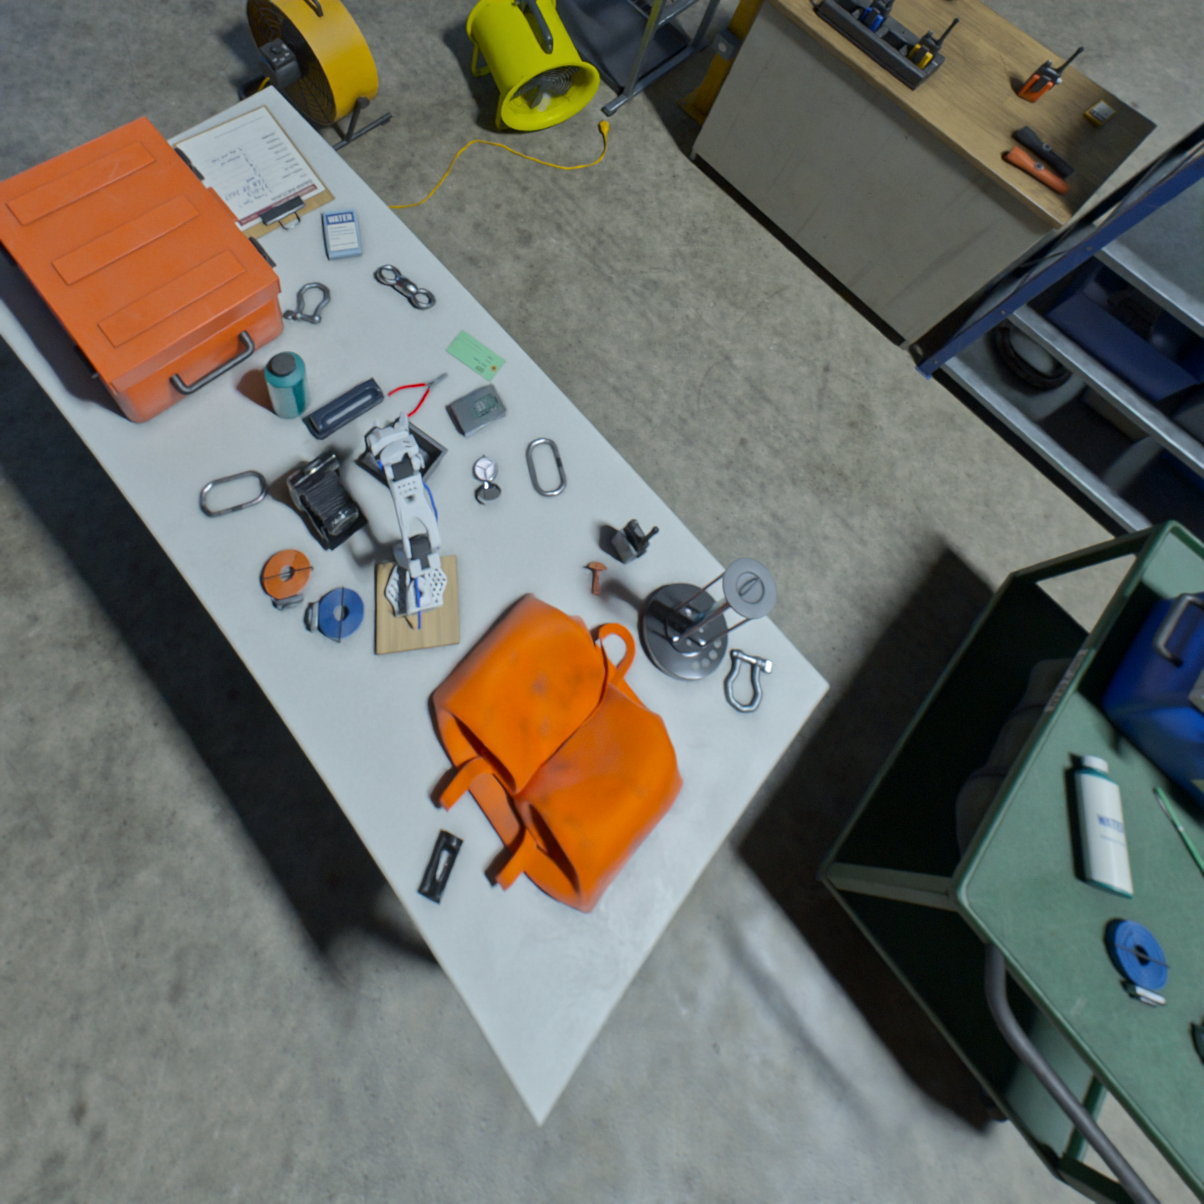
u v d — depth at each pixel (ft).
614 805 5.305
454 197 11.070
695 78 12.671
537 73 10.585
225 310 5.884
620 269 10.924
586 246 11.012
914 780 8.087
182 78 11.326
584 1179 7.191
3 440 8.955
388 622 5.839
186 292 5.892
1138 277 8.253
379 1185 7.024
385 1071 7.266
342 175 7.490
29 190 6.104
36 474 8.845
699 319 10.749
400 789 5.487
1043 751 6.509
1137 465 10.269
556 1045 5.095
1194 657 6.245
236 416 6.385
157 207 6.162
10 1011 7.168
